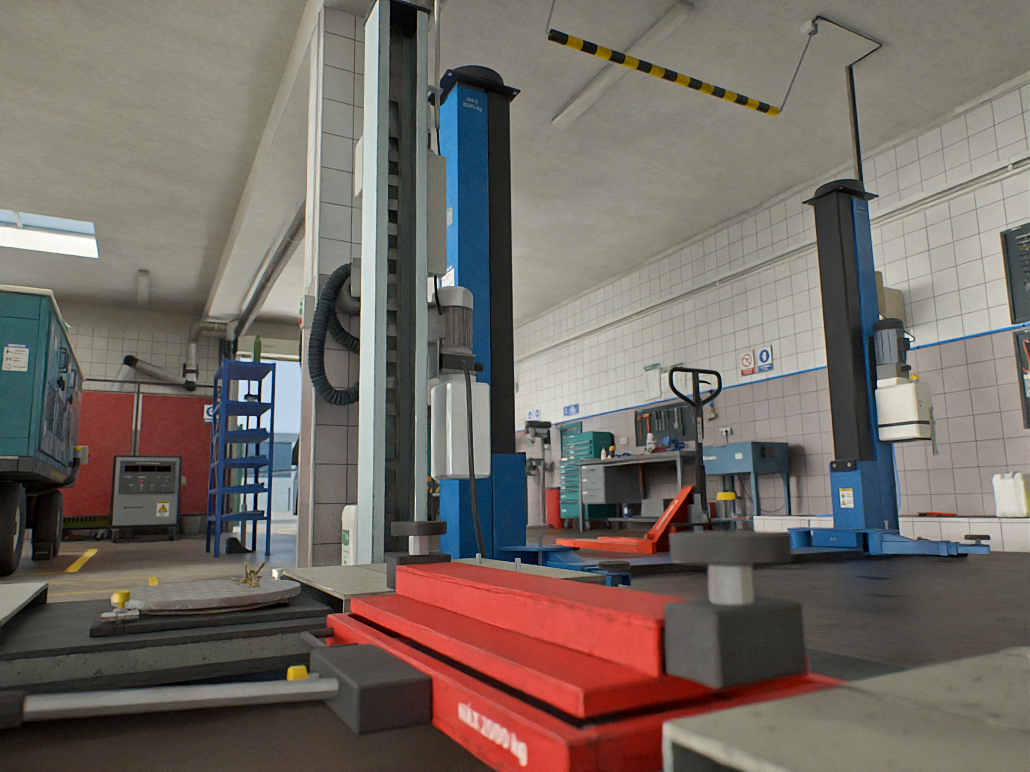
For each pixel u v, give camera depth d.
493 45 4.815
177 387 11.106
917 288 5.918
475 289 3.351
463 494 3.177
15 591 1.521
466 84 3.509
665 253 8.787
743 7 4.488
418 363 2.553
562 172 6.680
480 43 4.792
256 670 1.230
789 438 7.002
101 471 8.770
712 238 8.120
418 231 2.626
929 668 0.691
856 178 4.991
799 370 6.940
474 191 3.424
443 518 3.310
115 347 10.776
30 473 3.951
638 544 4.509
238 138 5.963
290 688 0.785
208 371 11.352
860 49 4.929
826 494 6.591
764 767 0.452
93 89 5.235
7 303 3.877
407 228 2.798
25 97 5.321
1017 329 5.221
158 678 1.159
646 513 8.291
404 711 0.800
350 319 3.772
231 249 7.714
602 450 9.458
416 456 2.500
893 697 0.593
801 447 6.869
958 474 5.539
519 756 0.634
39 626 1.358
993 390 5.345
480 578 1.058
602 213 7.642
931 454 5.737
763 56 4.987
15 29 4.571
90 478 8.705
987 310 5.415
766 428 7.266
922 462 5.799
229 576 3.802
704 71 5.149
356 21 4.032
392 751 1.038
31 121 5.648
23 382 3.862
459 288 2.697
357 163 2.830
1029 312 5.141
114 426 8.904
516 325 12.232
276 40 4.724
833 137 6.122
